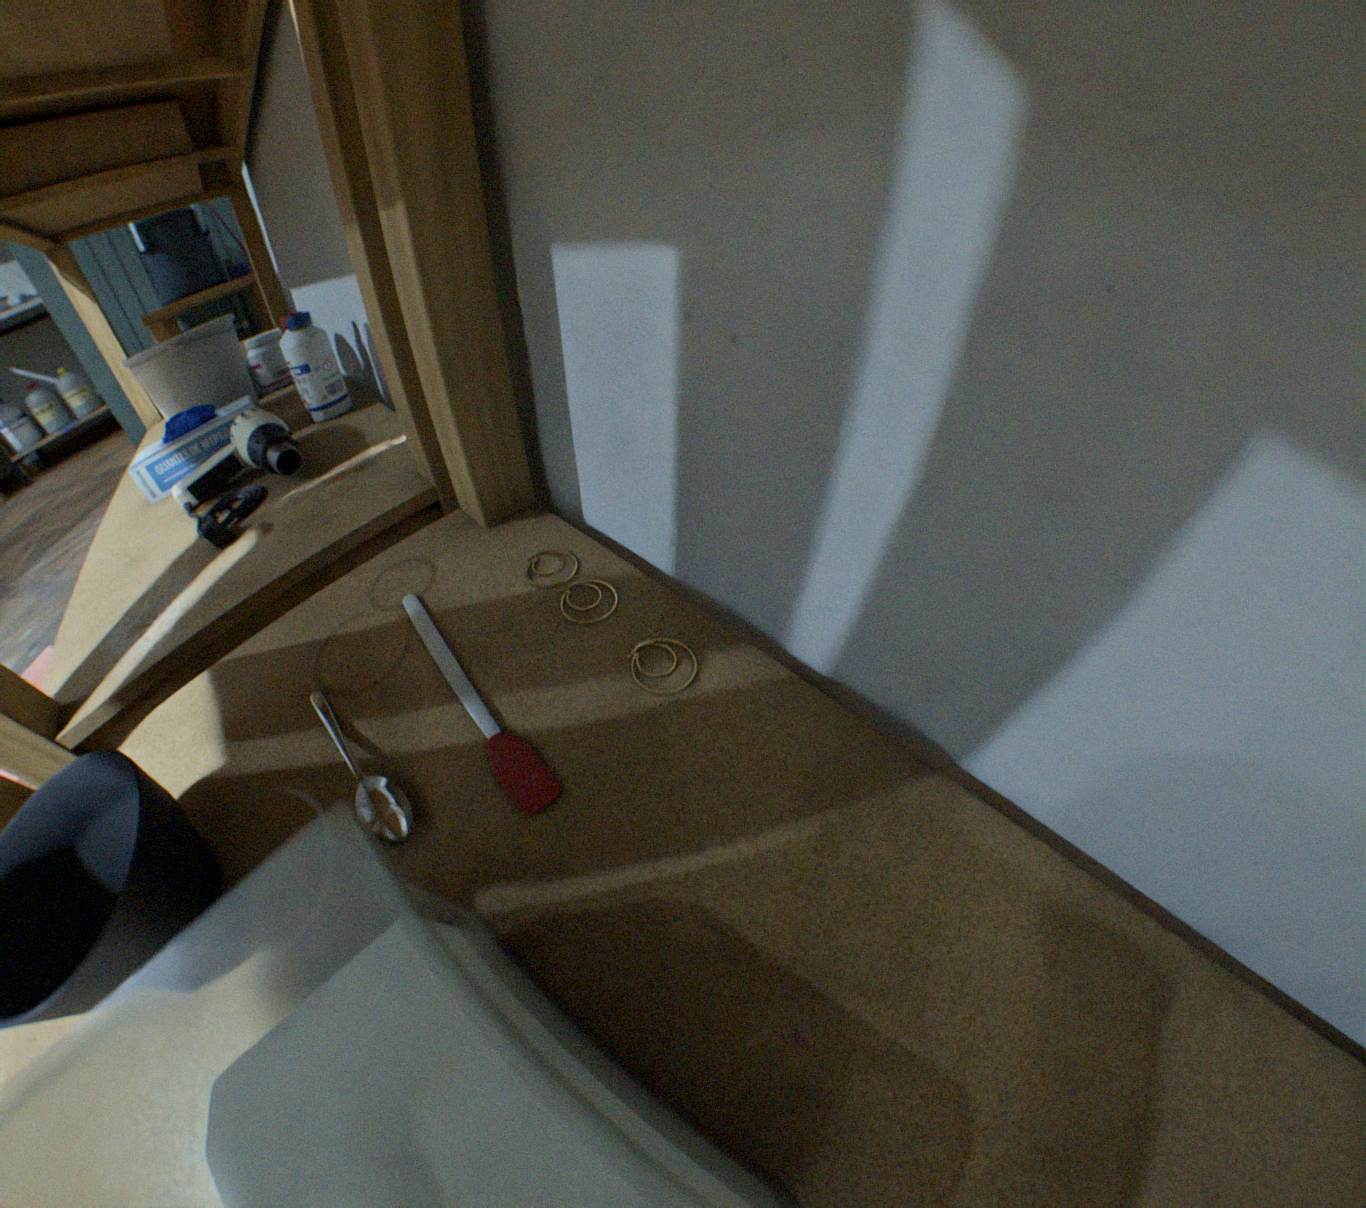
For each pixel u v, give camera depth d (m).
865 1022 0.137
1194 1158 0.065
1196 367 0.073
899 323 0.135
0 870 0.081
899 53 0.073
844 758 0.225
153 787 0.128
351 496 0.406
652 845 0.195
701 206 0.153
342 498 0.405
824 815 0.204
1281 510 0.069
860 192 0.112
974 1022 0.129
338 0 0.098
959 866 0.180
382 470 0.441
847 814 0.203
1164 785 0.134
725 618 0.321
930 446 0.155
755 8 0.083
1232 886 0.116
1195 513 0.091
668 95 0.123
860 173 0.108
